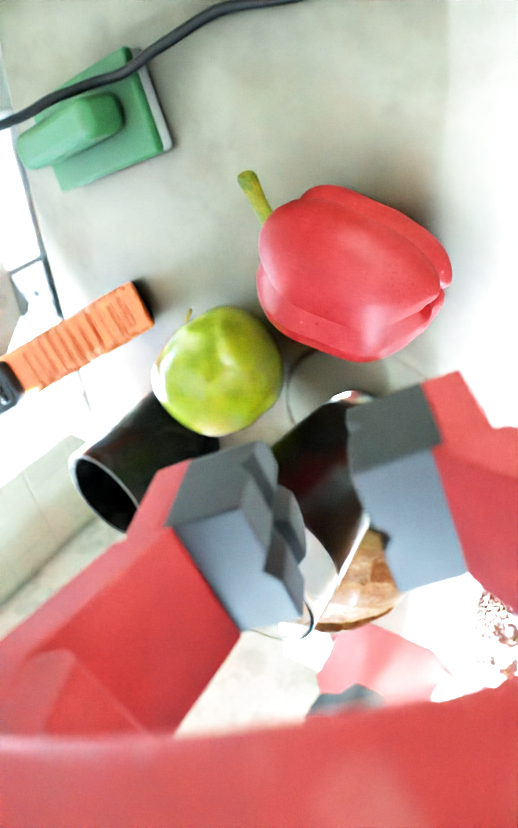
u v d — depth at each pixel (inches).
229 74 9.76
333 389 13.06
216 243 12.47
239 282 12.77
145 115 10.60
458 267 9.63
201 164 11.40
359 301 8.00
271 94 9.58
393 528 2.06
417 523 2.04
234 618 2.36
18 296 17.41
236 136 10.53
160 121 11.02
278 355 11.98
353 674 23.23
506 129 7.75
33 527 67.61
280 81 9.33
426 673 23.40
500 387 10.51
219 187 11.51
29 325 18.18
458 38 7.28
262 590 2.27
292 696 54.10
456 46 7.37
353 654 24.26
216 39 9.42
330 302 8.19
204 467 2.52
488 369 10.45
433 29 7.39
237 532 2.14
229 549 2.18
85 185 13.71
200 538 2.17
